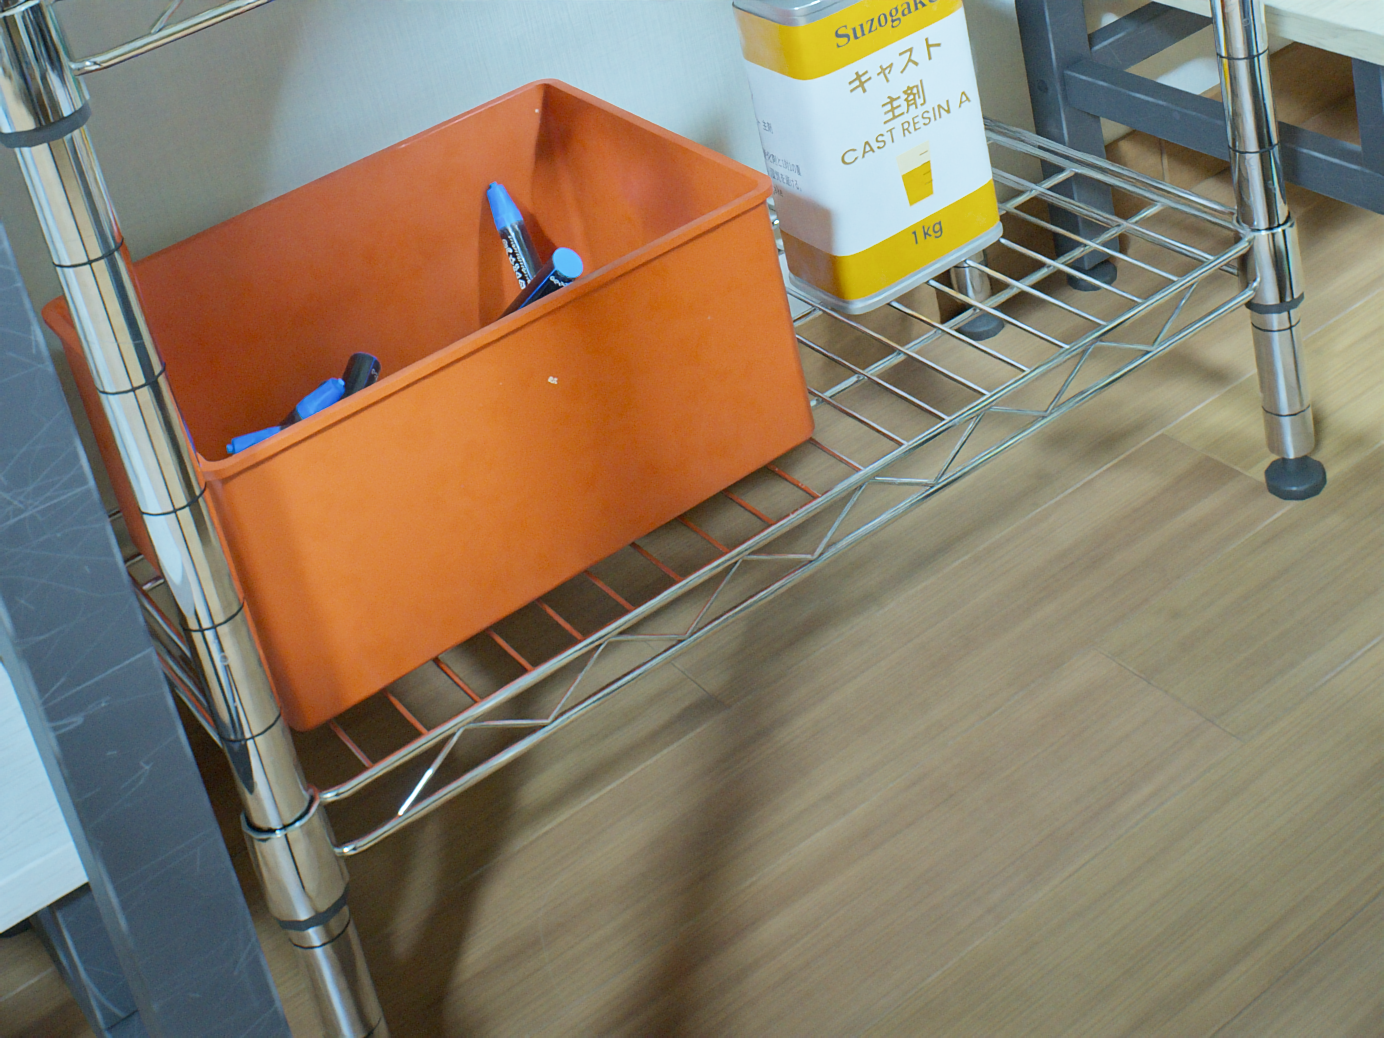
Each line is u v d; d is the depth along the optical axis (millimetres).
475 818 1065
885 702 1082
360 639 896
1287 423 1147
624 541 963
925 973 923
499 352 907
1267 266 1109
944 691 1081
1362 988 872
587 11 1198
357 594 891
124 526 1104
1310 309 1326
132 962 549
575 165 1134
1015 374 1326
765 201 972
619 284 935
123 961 567
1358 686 1026
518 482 925
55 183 744
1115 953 913
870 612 1148
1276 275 1110
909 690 1087
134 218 1074
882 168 1095
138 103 1064
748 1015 922
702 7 1241
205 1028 561
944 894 961
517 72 1181
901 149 1100
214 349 1054
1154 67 1457
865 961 936
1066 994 899
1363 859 932
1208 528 1155
